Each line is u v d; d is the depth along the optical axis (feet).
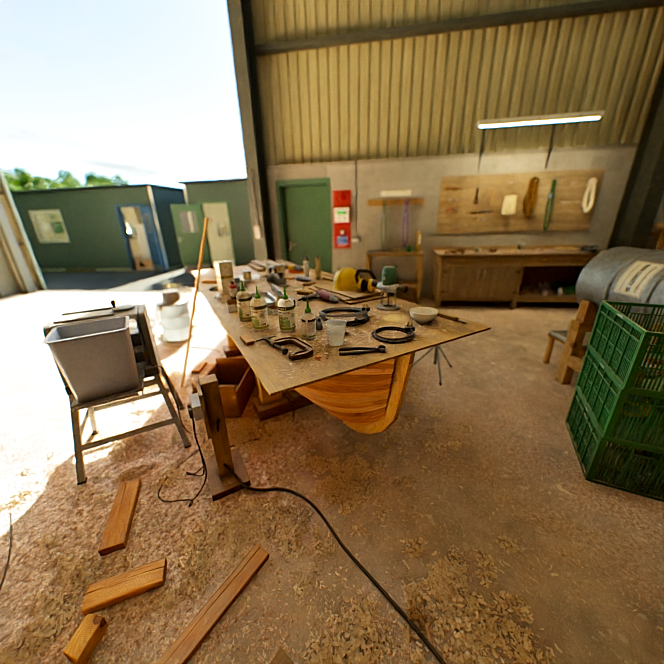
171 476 6.145
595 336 6.377
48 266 35.328
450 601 4.046
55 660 3.639
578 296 8.548
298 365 4.051
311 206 18.377
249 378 8.866
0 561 4.726
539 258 14.944
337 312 6.238
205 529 5.102
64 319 5.811
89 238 33.162
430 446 6.719
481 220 16.659
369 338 4.855
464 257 15.474
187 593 4.249
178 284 25.301
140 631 3.873
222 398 7.775
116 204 31.227
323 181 17.216
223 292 8.002
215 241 34.770
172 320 12.730
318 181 17.253
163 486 5.971
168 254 33.093
